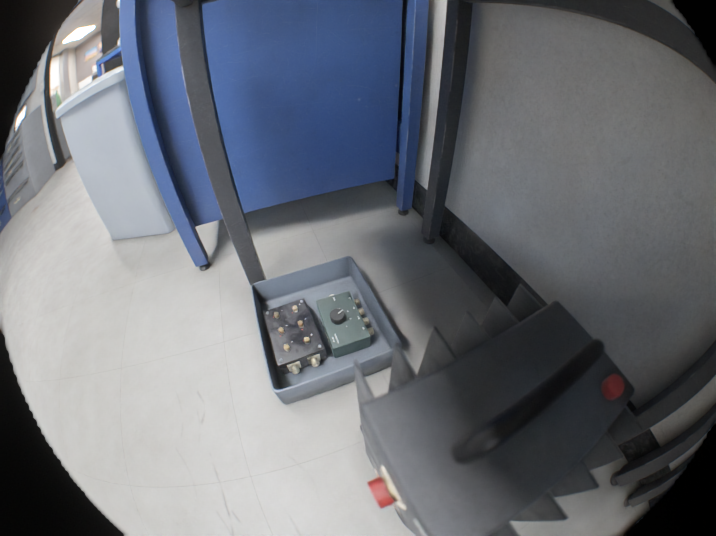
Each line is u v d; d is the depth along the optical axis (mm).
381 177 859
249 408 458
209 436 402
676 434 203
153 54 388
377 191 1053
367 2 514
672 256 260
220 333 580
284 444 413
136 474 290
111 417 367
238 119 576
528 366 225
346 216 928
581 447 158
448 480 157
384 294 684
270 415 452
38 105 1062
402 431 188
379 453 193
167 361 508
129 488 254
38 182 1354
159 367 493
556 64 354
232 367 520
